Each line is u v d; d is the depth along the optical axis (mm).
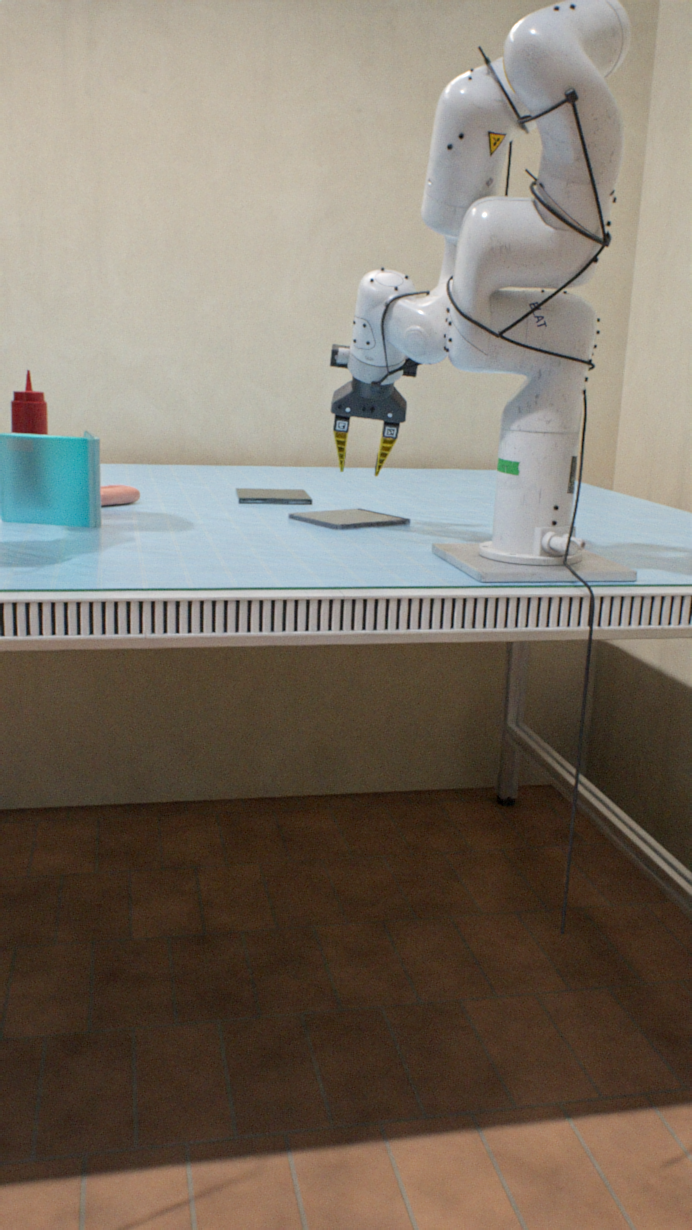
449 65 2373
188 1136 1522
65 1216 1373
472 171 1176
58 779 2587
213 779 2665
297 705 2662
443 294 1339
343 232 2414
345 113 2354
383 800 2711
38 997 1834
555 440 1247
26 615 1082
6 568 1201
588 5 1073
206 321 2401
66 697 2542
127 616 1104
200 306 2391
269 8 2275
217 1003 1836
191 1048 1715
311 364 2470
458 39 2364
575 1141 1540
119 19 2224
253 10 2269
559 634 1251
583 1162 1500
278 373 2460
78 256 2317
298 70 2315
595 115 1048
